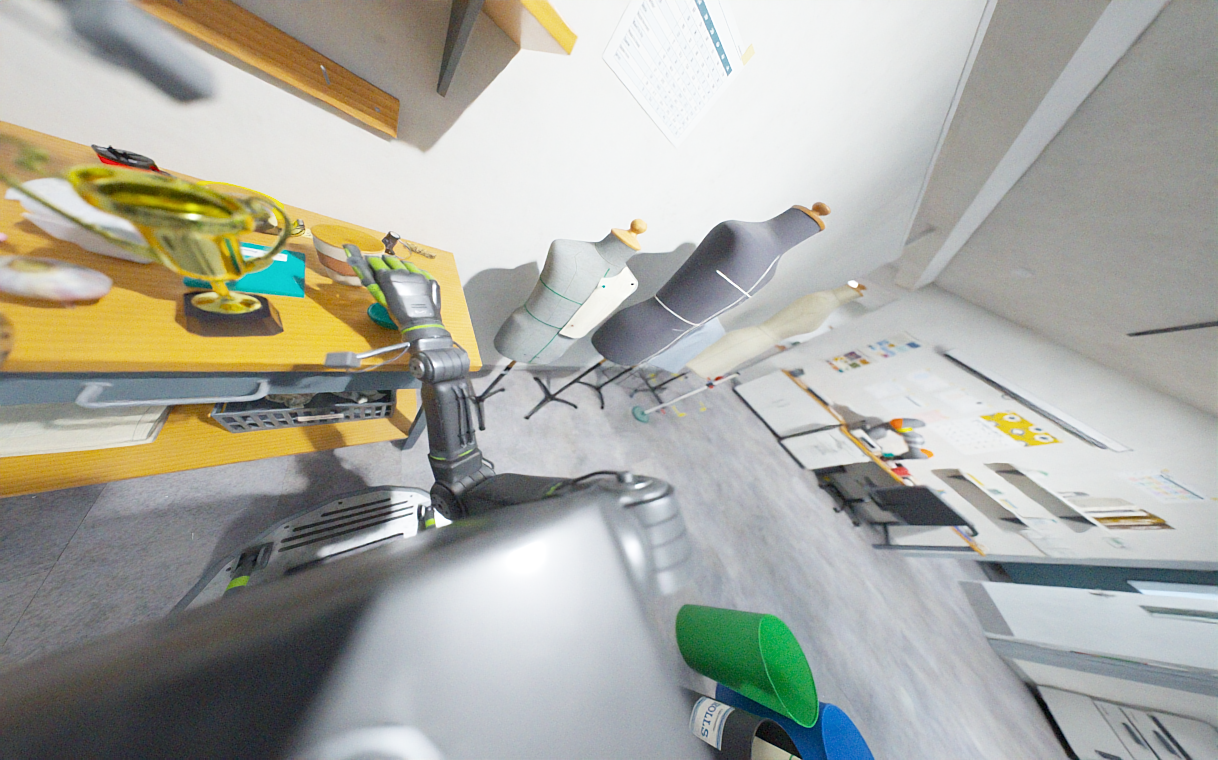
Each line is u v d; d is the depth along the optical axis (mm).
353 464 900
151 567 583
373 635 85
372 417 827
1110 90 846
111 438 534
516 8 294
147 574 575
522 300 1055
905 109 771
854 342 3174
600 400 1919
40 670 89
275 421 663
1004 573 3806
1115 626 2203
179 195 226
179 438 604
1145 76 779
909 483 2411
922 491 2266
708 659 931
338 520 637
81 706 59
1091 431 2064
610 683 107
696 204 865
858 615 1726
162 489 663
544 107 518
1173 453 1891
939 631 2108
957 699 1652
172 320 295
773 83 602
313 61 380
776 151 771
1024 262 1699
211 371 329
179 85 103
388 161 523
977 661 2088
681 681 952
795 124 710
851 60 606
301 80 392
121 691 62
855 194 1070
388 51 401
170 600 568
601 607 125
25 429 489
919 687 1554
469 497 355
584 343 1629
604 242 588
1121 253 1263
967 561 3885
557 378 1837
